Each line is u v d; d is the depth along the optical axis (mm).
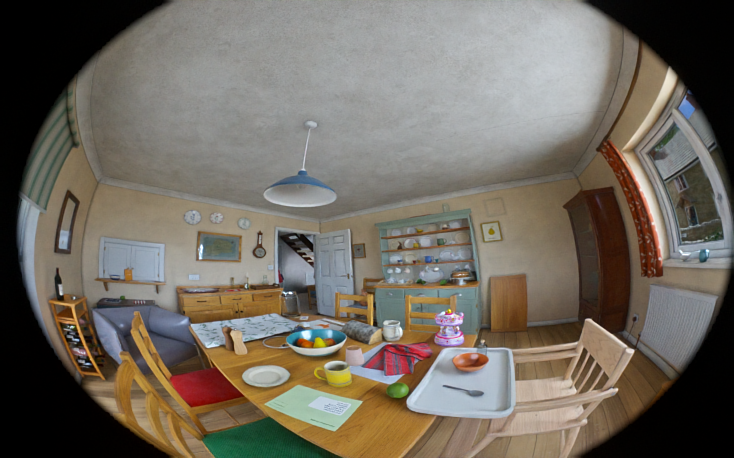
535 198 2117
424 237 2818
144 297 1258
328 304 3415
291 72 661
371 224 3397
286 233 5660
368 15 335
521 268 2085
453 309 1184
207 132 992
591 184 1494
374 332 870
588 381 442
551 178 1998
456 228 2429
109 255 1000
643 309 573
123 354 138
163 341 727
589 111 719
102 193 944
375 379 494
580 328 1279
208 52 351
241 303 1994
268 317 1223
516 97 818
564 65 415
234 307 1901
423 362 603
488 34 379
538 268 1967
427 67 680
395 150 1581
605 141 857
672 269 353
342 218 3768
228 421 385
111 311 556
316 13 294
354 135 1333
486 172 2024
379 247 3232
